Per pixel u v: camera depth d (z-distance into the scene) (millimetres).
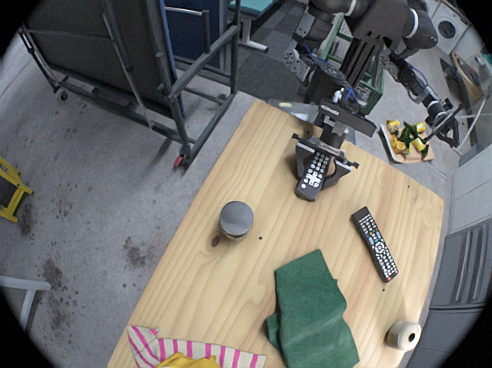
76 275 1182
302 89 1850
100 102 1323
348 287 498
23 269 1110
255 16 1594
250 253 522
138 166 1506
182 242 520
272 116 666
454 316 898
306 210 568
